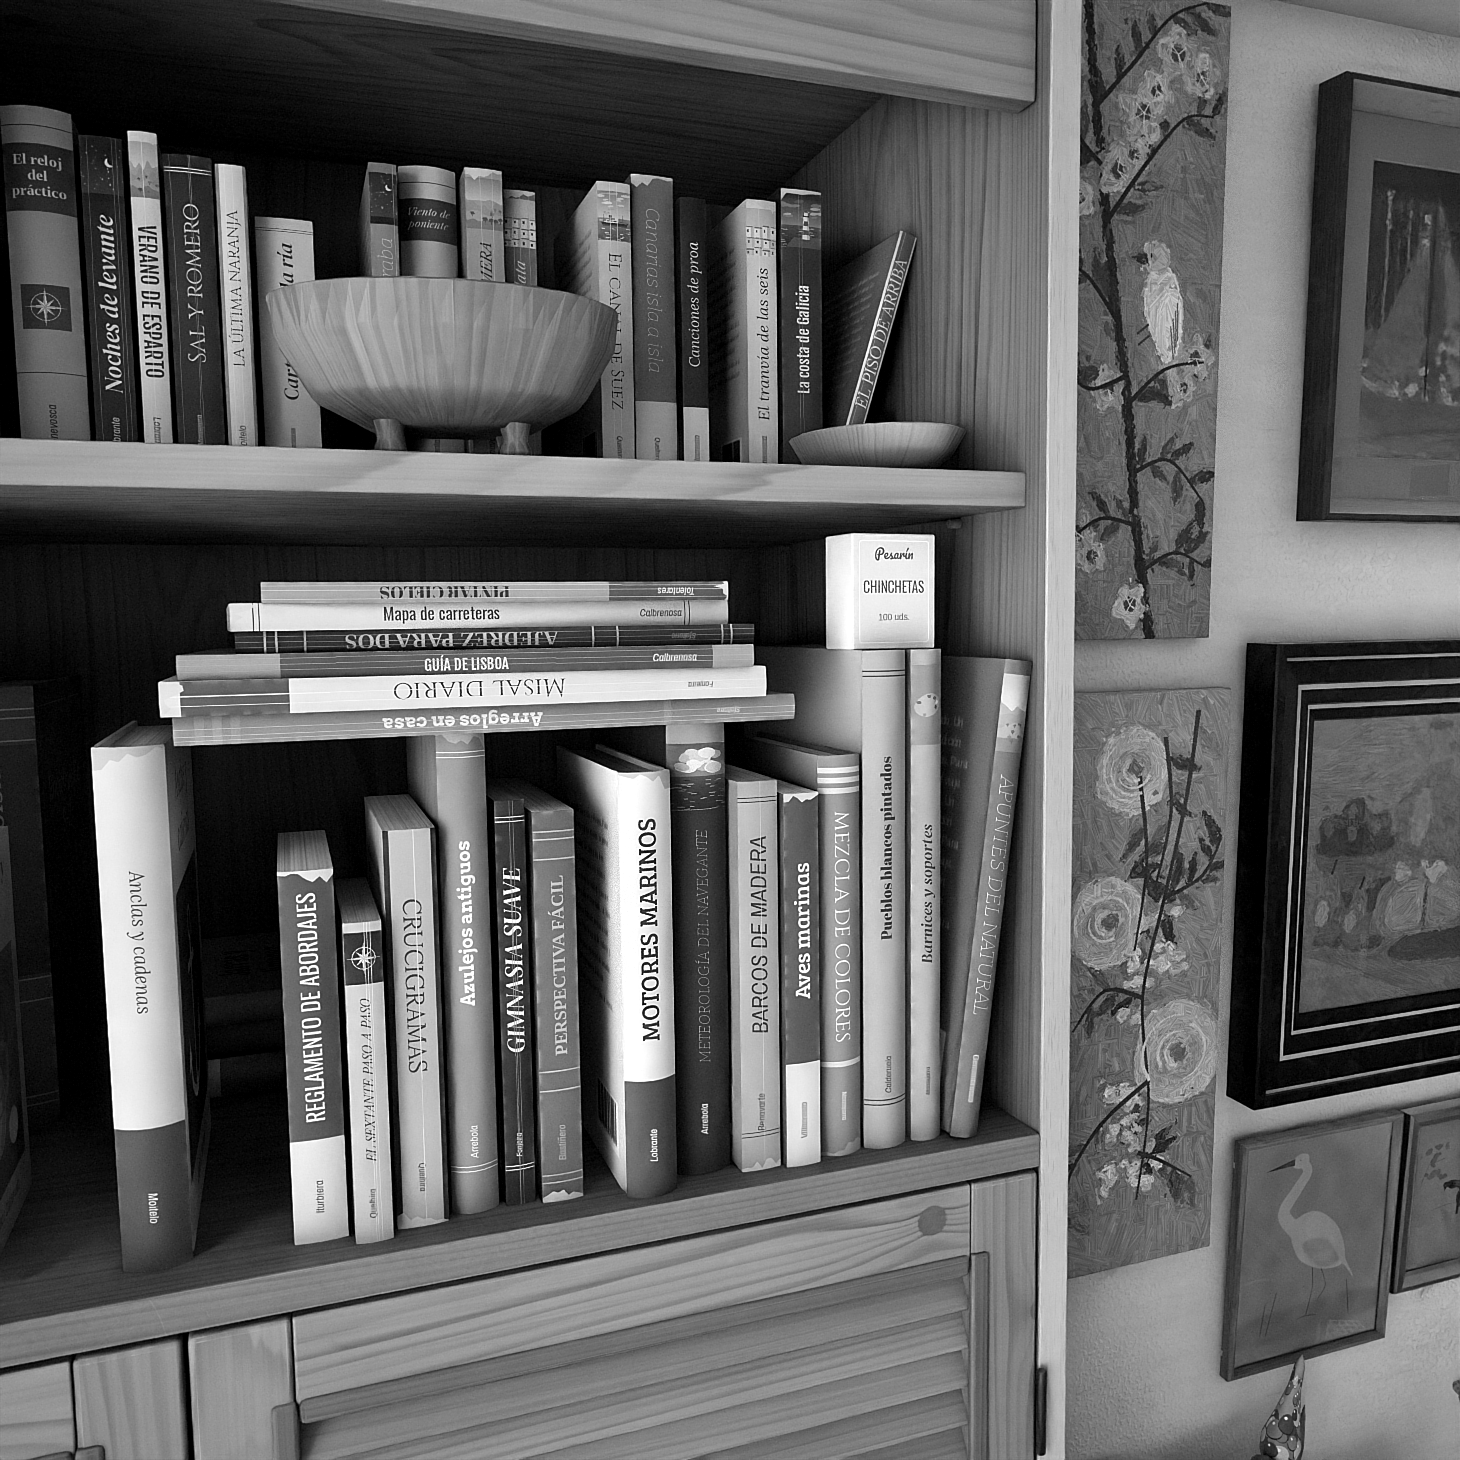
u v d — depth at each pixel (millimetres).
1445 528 1340
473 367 575
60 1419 520
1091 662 1194
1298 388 1255
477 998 593
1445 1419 1453
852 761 645
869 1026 662
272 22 692
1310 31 1224
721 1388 633
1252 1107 1261
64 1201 619
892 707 648
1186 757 1208
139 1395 530
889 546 660
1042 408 652
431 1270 571
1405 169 1254
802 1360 651
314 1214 573
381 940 565
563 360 596
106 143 619
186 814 638
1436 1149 1390
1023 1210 683
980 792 678
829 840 644
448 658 559
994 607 704
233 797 914
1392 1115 1348
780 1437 652
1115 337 1146
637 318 714
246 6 673
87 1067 807
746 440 750
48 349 615
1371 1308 1388
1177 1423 1310
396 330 562
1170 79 1139
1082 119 1111
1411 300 1276
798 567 966
